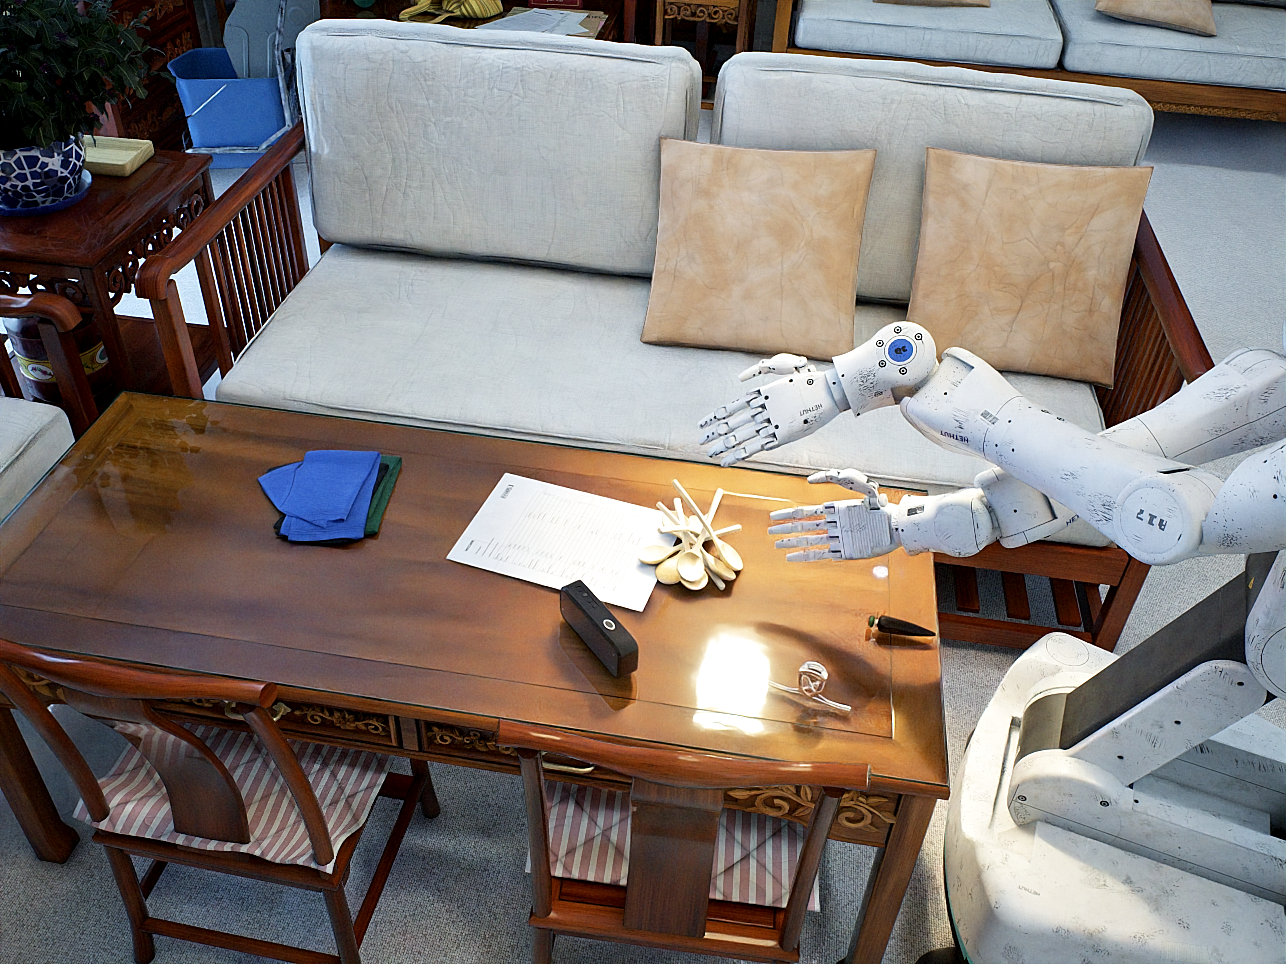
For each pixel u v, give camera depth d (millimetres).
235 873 1524
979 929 1456
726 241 2231
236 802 1432
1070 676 1595
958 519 1357
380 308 2381
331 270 2506
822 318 2224
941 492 2018
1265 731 1634
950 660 2230
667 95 2267
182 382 2130
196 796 1441
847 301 2231
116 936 1725
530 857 1360
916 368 1279
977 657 2238
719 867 1494
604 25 4037
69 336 2071
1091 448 1131
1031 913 1397
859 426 2109
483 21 4028
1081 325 2197
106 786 1538
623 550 1631
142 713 1183
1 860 1818
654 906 1413
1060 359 2225
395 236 2505
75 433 2187
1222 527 1009
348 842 1519
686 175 2257
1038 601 2368
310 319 2343
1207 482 1066
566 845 1512
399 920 1762
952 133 2209
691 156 2258
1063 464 1144
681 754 1095
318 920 1757
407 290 2439
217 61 3694
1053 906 1405
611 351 2293
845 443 2065
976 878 1470
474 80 2304
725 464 1388
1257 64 3905
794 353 2257
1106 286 2178
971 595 2236
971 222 2165
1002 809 1606
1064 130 2178
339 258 2556
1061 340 2206
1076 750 1469
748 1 4150
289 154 2419
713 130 2328
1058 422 1179
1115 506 1092
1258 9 4277
